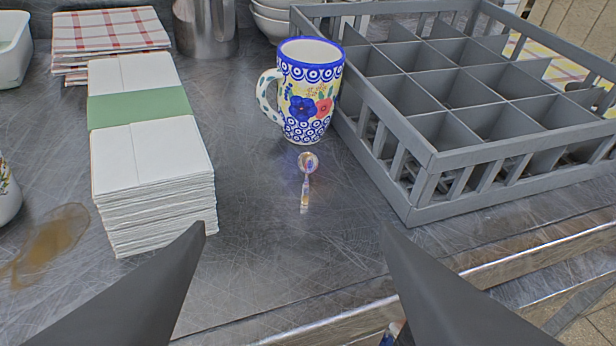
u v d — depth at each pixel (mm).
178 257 131
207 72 621
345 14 650
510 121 493
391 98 547
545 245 402
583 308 876
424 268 124
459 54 672
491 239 405
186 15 607
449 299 106
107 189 296
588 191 480
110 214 311
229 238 375
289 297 333
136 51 568
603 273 725
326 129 497
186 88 578
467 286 113
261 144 492
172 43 690
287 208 412
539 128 456
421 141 357
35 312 303
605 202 467
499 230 416
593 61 565
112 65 442
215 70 629
